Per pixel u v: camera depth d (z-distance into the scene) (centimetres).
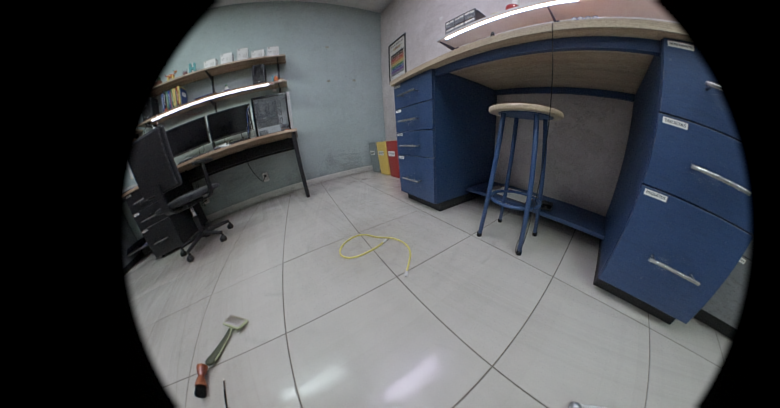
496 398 28.6
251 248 78.5
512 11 54.0
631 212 35.5
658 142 23.1
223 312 38.4
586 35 24.6
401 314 50.6
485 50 49.6
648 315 36.1
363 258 74.8
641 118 35.4
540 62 51.1
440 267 69.9
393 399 29.1
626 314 39.7
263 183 164.3
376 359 37.6
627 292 40.0
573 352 34.6
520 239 72.1
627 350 29.3
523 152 116.8
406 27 137.7
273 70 115.5
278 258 72.1
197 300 37.8
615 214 56.7
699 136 13.1
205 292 43.1
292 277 61.6
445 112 87.9
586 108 72.0
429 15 111.3
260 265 66.0
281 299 50.6
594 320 41.5
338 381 31.0
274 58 101.1
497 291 57.9
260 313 43.3
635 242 35.8
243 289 50.9
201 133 79.8
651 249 31.7
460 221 104.8
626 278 39.8
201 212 107.7
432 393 30.7
